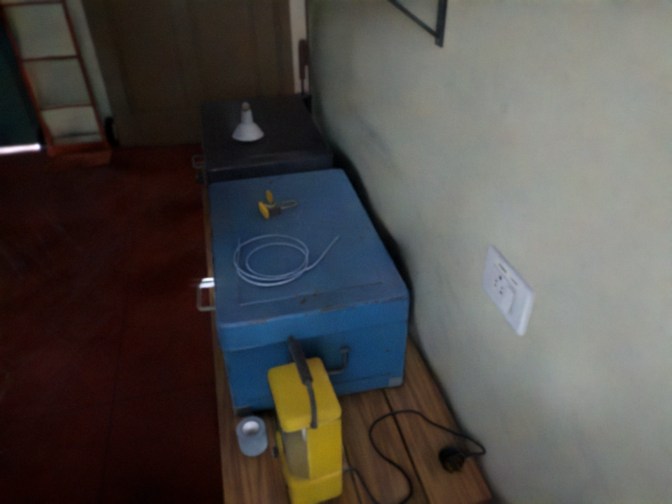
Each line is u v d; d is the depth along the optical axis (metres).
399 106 1.175
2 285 2.167
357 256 1.095
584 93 0.585
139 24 2.887
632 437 0.594
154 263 2.277
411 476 0.970
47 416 1.624
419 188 1.131
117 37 2.917
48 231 2.504
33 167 3.085
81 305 2.055
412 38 1.042
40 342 1.890
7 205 2.717
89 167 3.073
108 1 2.809
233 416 1.086
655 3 0.476
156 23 2.894
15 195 2.805
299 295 0.994
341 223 1.203
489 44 0.764
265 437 1.011
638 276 0.548
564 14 0.597
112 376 1.753
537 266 0.730
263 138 1.615
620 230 0.563
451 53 0.887
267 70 3.110
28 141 3.292
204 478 1.446
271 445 1.028
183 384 1.720
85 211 2.654
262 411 1.095
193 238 2.435
